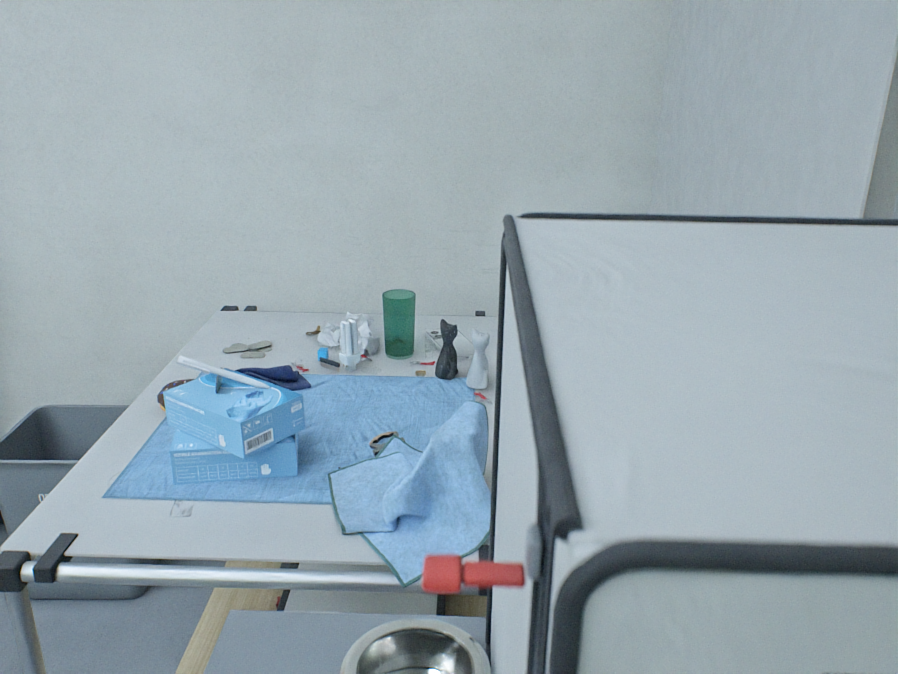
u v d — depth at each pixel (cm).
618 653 22.8
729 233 56.7
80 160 184.8
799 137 96.6
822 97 90.6
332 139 181.5
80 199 188.2
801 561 21.0
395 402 141.2
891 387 32.0
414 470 103.1
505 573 27.4
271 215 188.4
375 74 176.0
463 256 190.8
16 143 183.7
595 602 22.2
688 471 25.6
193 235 190.7
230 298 196.3
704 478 25.2
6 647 177.7
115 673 171.0
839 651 22.6
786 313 40.4
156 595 194.7
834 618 22.2
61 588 191.1
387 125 180.0
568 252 51.1
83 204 188.6
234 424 109.0
